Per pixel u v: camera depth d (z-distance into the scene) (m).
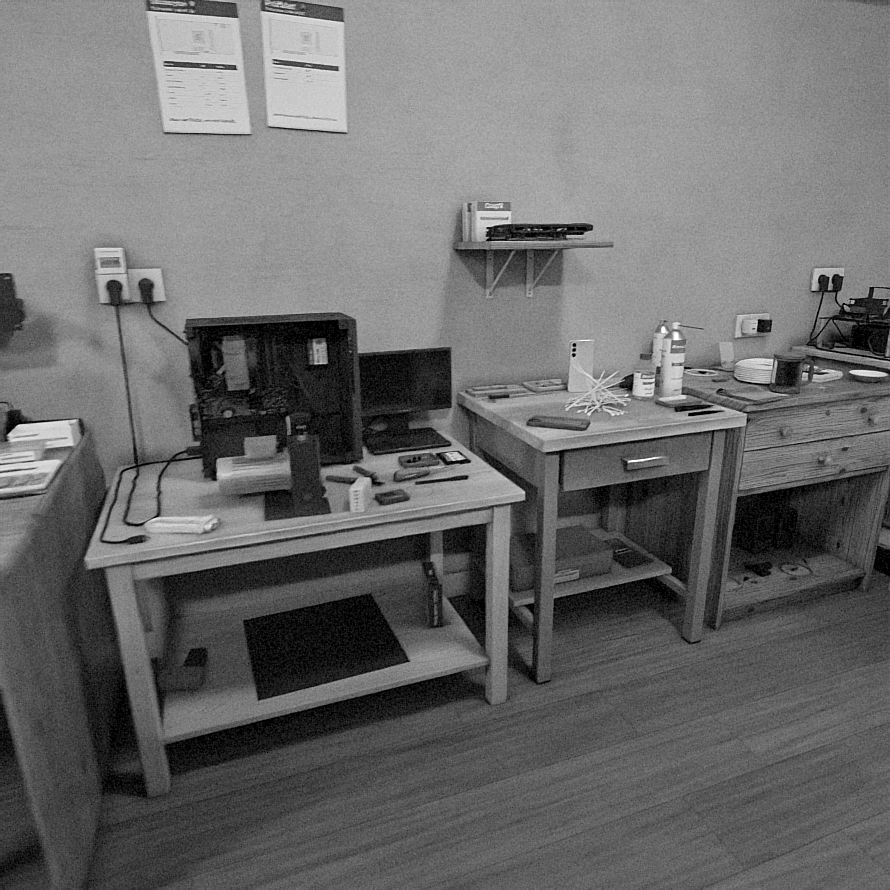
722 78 2.117
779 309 2.468
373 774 1.521
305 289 1.839
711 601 2.069
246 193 1.719
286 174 1.741
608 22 1.935
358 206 1.828
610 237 2.133
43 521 1.262
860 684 1.810
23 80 1.493
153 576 1.342
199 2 1.569
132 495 1.564
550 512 1.675
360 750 1.594
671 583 2.064
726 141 2.187
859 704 1.732
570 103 1.962
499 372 2.125
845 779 1.491
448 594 2.276
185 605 1.968
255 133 1.688
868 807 1.416
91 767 1.399
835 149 2.355
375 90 1.761
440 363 1.917
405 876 1.274
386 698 1.777
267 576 2.035
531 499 2.306
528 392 2.058
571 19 1.894
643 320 2.266
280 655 1.733
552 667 1.899
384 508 1.468
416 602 1.989
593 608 2.204
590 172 2.045
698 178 2.188
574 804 1.433
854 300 2.416
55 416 1.705
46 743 1.120
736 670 1.875
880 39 2.293
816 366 2.376
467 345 2.059
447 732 1.650
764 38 2.131
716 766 1.532
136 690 1.382
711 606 2.072
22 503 1.201
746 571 2.280
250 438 1.494
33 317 1.627
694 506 2.094
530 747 1.597
